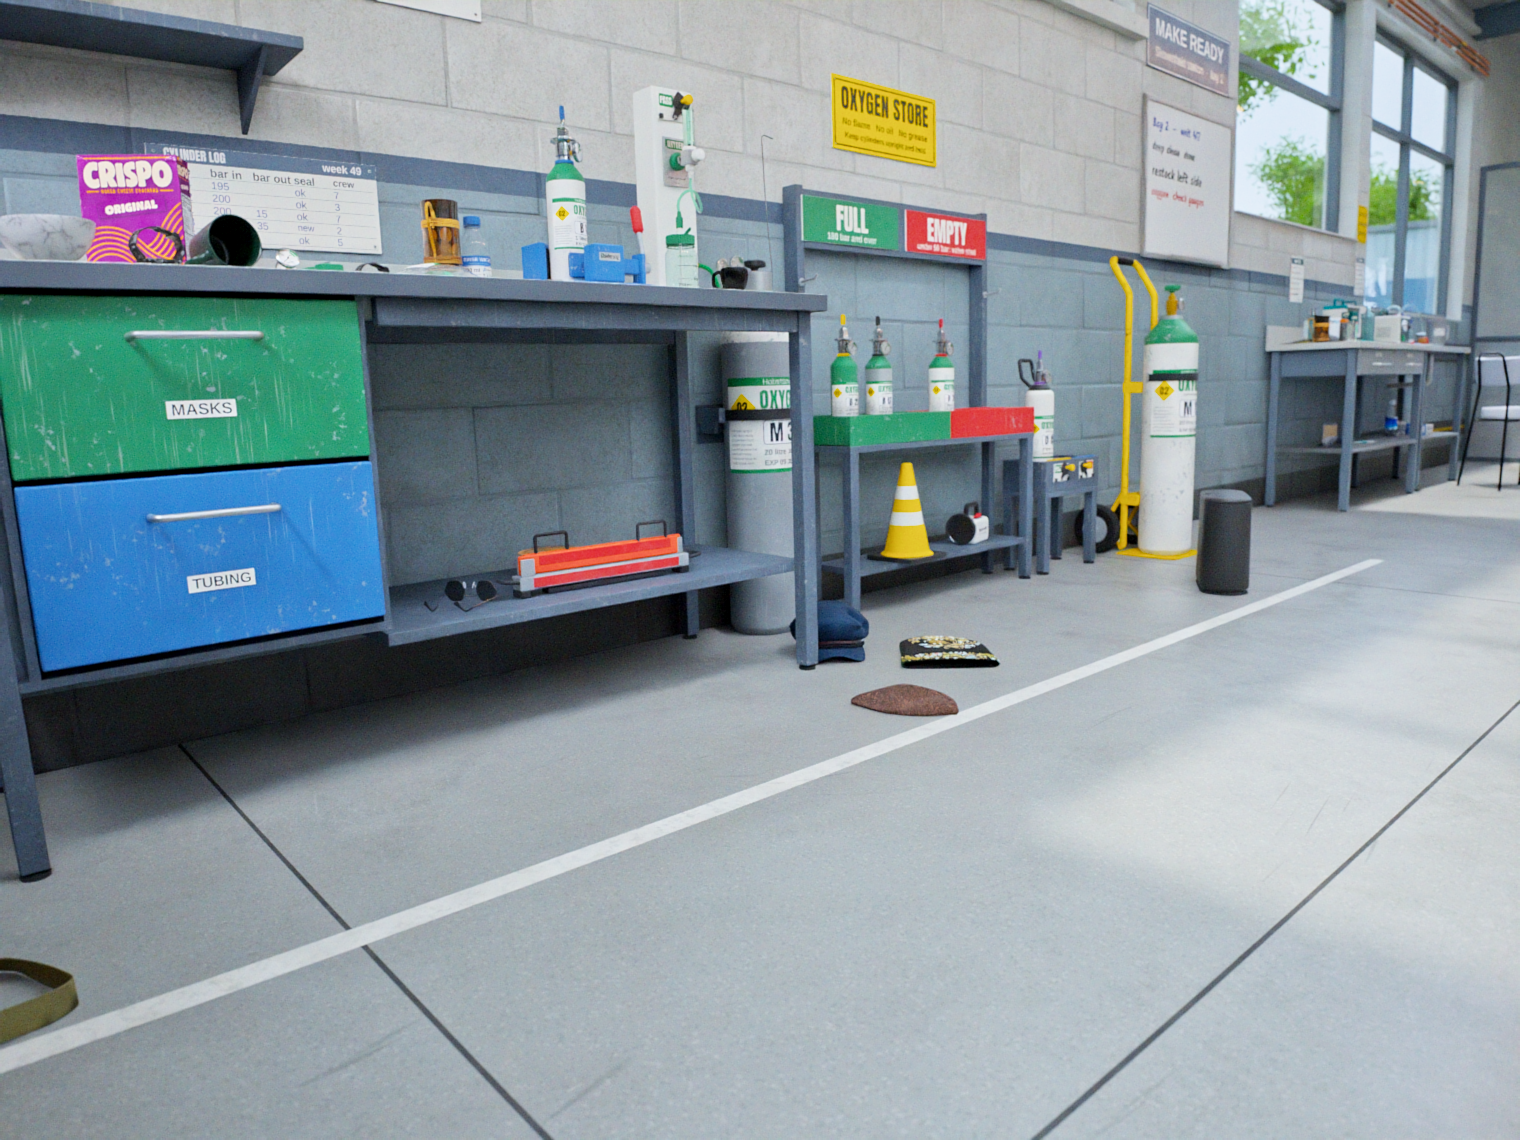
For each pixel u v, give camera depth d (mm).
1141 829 1544
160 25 1737
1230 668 2391
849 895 1376
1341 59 5844
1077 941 1237
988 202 3624
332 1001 1156
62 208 1836
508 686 2443
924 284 3444
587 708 2251
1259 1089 956
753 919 1320
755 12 2845
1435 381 7323
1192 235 4614
